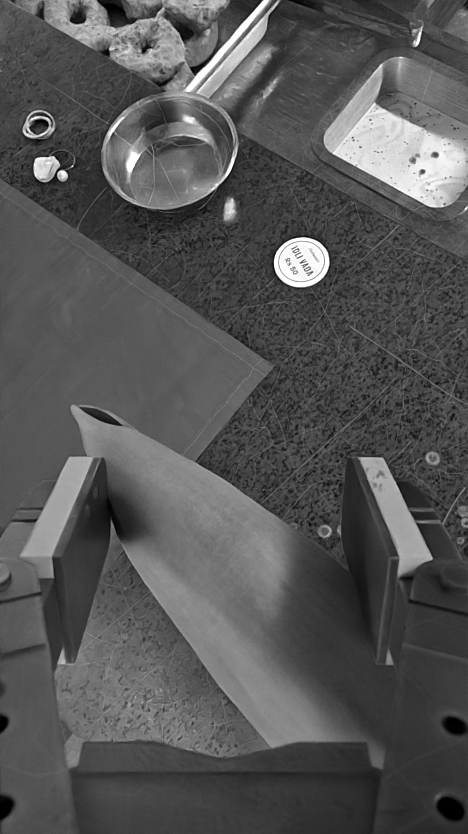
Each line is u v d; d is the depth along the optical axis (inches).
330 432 15.77
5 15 21.08
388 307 16.54
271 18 27.31
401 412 15.70
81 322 17.41
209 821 2.35
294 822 2.35
